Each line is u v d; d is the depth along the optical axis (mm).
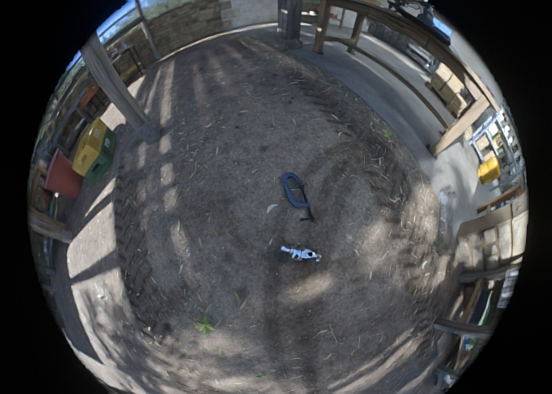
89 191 670
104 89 242
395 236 606
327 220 629
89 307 371
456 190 688
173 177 682
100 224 597
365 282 551
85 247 532
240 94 853
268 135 746
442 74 766
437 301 475
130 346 368
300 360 450
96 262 517
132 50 844
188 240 598
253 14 1501
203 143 738
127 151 755
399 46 2173
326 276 564
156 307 495
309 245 600
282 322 511
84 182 701
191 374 384
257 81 903
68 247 488
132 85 1177
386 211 641
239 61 1034
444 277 517
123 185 677
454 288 477
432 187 685
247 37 1349
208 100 847
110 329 370
